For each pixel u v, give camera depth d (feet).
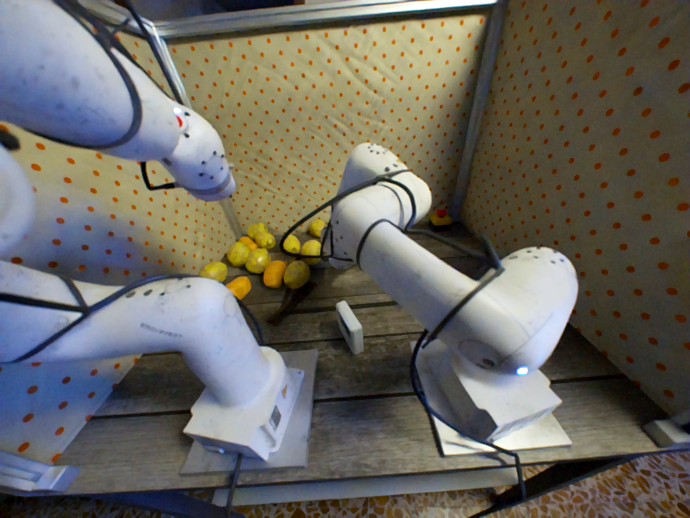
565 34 1.440
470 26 2.032
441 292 0.612
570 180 1.499
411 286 0.672
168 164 0.825
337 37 2.041
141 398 1.376
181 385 1.429
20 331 0.564
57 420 1.157
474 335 0.572
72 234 1.293
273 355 1.243
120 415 1.301
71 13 0.429
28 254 1.106
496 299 0.566
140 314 0.686
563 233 1.583
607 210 1.296
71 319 0.656
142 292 0.727
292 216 3.074
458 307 0.580
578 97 1.398
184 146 0.790
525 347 0.526
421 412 1.200
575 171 1.460
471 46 2.114
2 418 0.977
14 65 0.337
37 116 0.407
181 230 2.144
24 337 0.572
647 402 1.150
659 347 1.114
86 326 0.672
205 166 0.887
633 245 1.187
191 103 2.284
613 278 1.294
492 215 2.365
